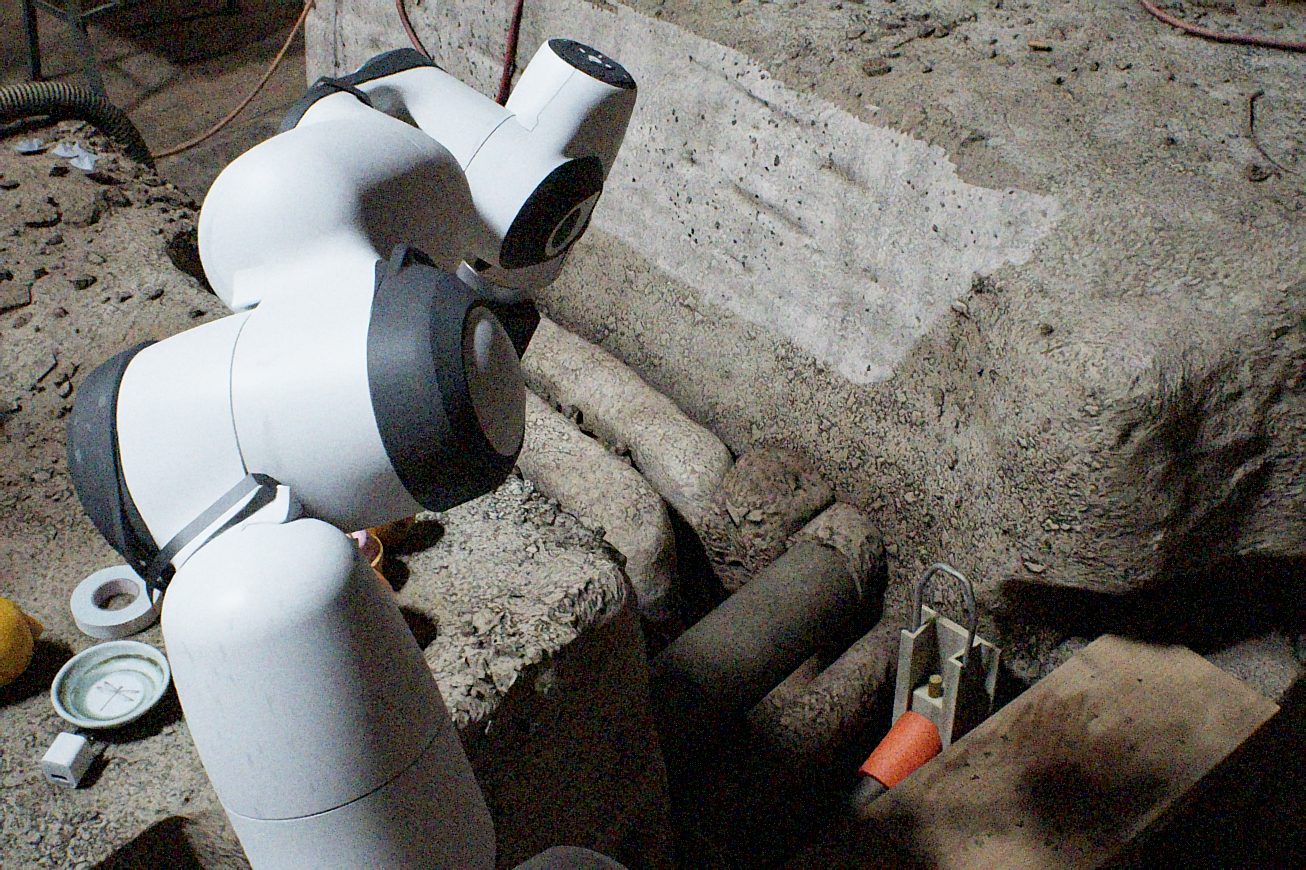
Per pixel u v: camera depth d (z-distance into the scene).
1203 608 2.104
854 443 2.169
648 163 2.403
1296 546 1.921
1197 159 1.891
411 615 1.329
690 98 2.282
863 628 2.214
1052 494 1.842
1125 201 1.821
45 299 1.715
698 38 2.254
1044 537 1.881
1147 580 1.867
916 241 2.013
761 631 2.033
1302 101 2.012
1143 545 1.838
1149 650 1.978
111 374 0.724
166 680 1.236
